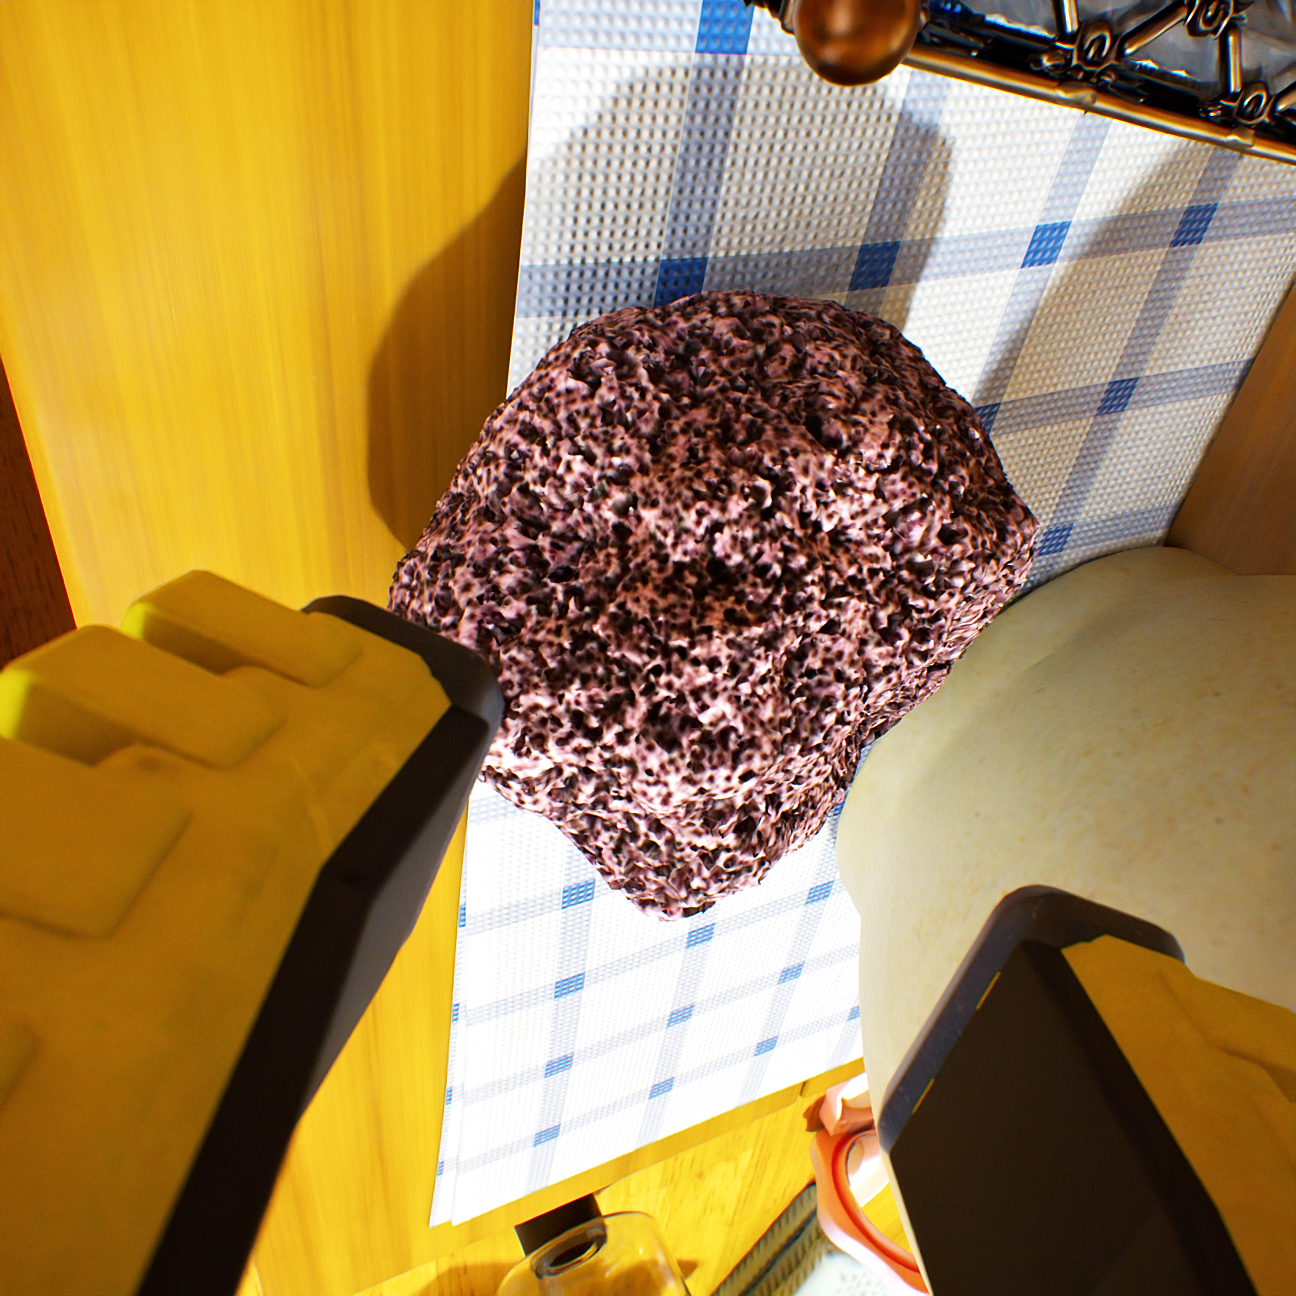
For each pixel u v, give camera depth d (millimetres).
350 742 61
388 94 119
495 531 122
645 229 138
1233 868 153
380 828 58
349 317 132
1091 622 205
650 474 115
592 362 120
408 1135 248
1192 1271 55
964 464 126
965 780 196
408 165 124
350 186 123
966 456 128
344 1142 239
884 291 160
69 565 136
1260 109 131
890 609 121
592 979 237
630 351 120
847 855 232
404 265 131
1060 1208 66
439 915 206
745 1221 526
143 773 52
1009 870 176
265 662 64
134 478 133
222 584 69
